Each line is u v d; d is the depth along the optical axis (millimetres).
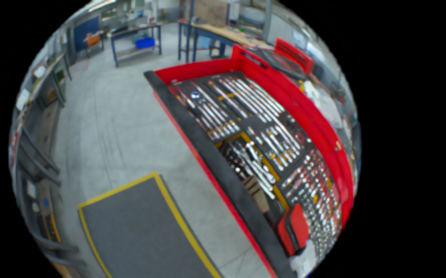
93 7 1854
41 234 575
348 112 2470
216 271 878
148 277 820
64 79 2075
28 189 654
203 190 1275
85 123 1657
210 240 1040
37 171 997
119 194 1208
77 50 4103
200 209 1185
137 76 2228
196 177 1338
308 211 330
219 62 638
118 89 2032
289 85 488
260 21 4792
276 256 202
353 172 235
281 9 2387
